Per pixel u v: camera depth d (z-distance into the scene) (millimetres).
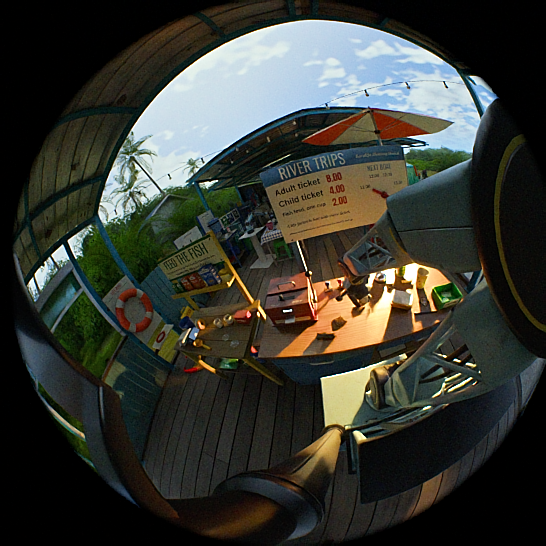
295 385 1202
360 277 452
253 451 692
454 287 495
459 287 1129
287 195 670
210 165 2743
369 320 665
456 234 56
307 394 1093
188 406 1141
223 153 2689
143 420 743
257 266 3411
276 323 839
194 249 903
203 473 407
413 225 101
